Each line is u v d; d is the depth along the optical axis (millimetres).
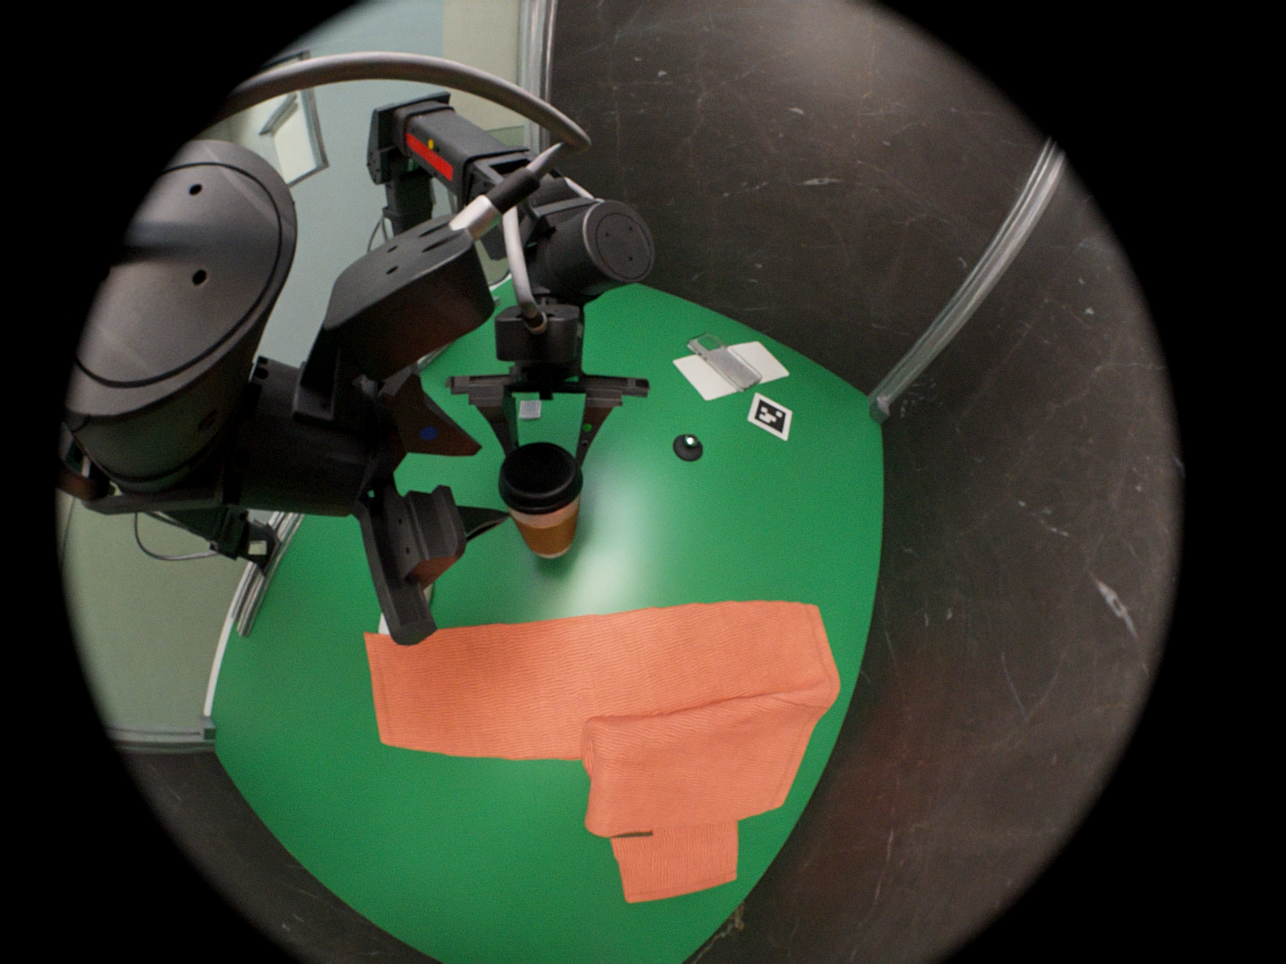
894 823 132
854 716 308
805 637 370
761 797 274
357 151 293
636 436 476
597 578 386
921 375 441
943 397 362
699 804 265
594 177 453
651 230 533
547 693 321
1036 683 79
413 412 153
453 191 164
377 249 63
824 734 315
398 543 100
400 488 405
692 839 247
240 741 168
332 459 83
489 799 255
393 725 272
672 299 653
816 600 396
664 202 463
